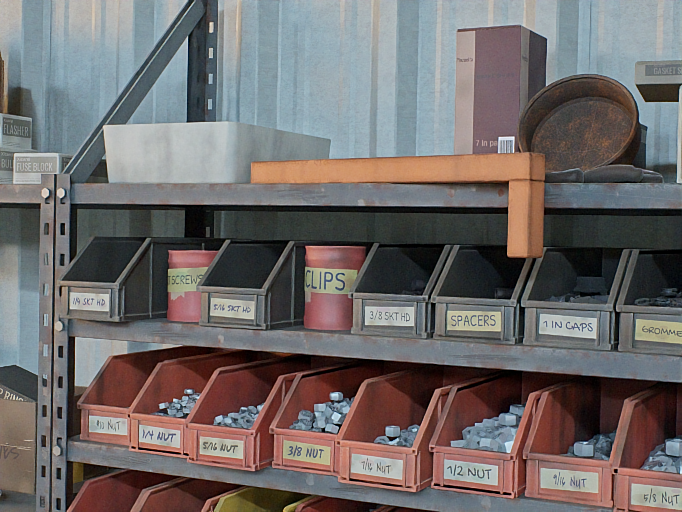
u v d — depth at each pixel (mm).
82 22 1883
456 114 1407
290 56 1707
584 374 1122
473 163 1142
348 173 1247
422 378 1401
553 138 1353
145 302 1393
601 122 1337
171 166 1389
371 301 1241
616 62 1489
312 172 1281
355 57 1658
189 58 1672
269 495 1461
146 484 1548
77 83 1889
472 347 1175
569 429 1291
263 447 1279
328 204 1248
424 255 1416
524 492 1183
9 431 1612
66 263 1408
